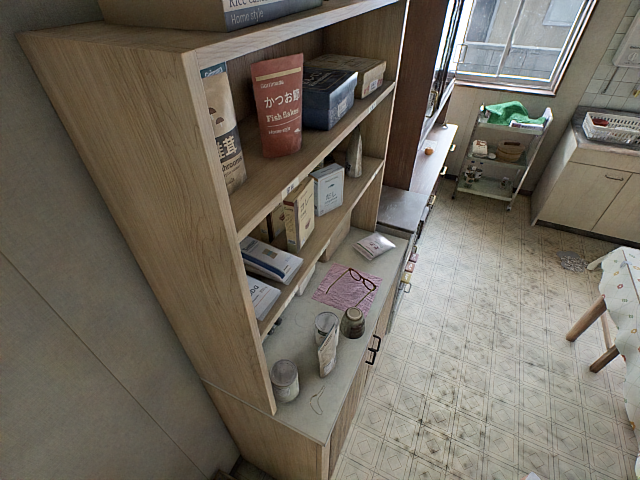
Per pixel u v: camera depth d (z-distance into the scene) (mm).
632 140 2324
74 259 541
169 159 406
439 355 1939
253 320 605
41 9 411
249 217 506
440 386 1799
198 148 370
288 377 868
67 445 634
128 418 766
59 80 407
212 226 455
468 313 2165
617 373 1850
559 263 2512
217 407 1126
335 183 939
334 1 648
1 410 505
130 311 680
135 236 584
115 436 744
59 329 552
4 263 453
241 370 775
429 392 1775
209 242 484
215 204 420
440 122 2564
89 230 550
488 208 3064
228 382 883
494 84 2841
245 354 699
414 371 1865
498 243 2691
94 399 661
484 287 2335
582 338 2020
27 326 504
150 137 396
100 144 454
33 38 381
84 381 627
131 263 647
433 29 1258
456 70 2275
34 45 387
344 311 1156
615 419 1666
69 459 647
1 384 494
